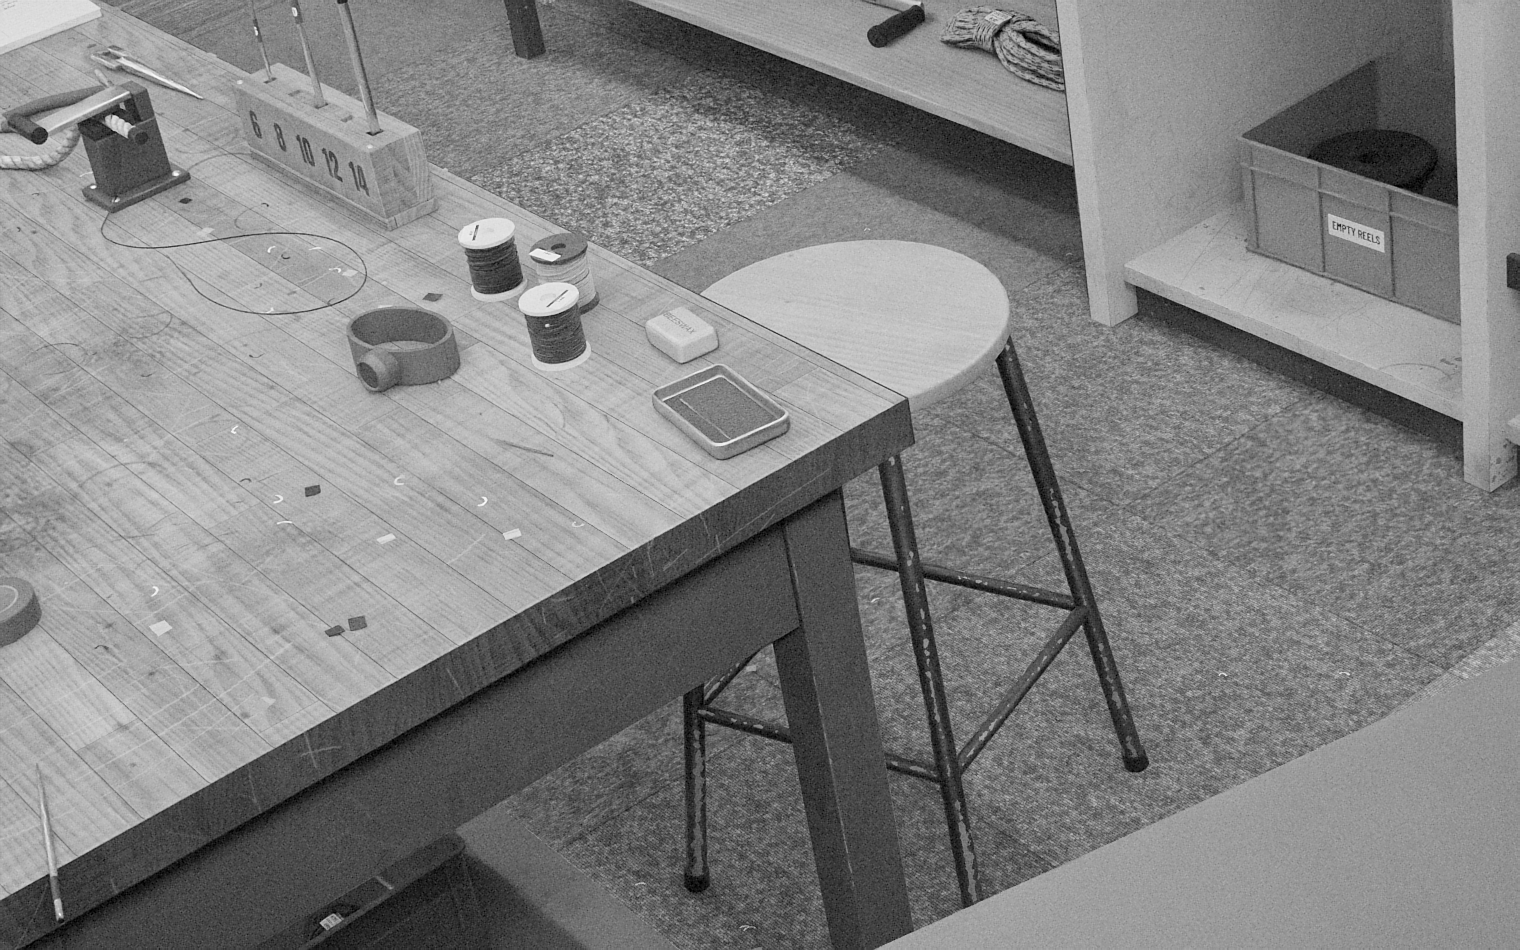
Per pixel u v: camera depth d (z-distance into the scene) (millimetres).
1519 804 1426
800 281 2554
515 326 2019
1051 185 3985
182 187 2330
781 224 4011
